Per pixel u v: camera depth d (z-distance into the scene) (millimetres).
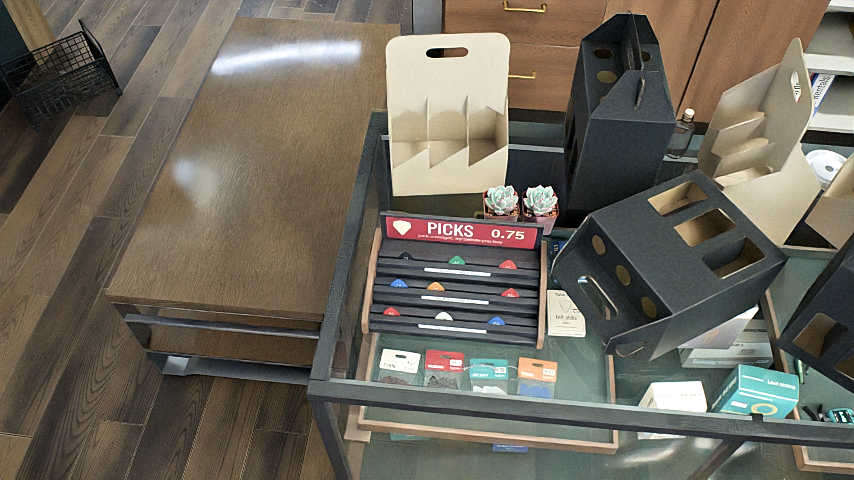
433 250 1045
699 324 944
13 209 2403
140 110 2732
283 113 2051
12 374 1992
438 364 1229
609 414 923
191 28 3085
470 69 1035
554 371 1219
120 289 1652
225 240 1746
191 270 1687
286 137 1985
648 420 917
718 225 1025
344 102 2080
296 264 1697
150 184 2474
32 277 2215
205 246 1734
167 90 2809
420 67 1027
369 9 3165
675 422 914
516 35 2295
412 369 1223
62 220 2369
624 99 960
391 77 1039
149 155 2569
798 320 916
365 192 1181
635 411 925
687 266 908
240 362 1984
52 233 2332
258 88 2126
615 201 1118
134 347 2050
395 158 1216
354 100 2086
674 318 869
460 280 1015
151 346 1869
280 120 2031
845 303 843
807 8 2086
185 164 1919
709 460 1079
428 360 1235
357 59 2214
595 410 927
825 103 2564
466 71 1038
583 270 982
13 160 2560
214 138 1985
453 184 1146
